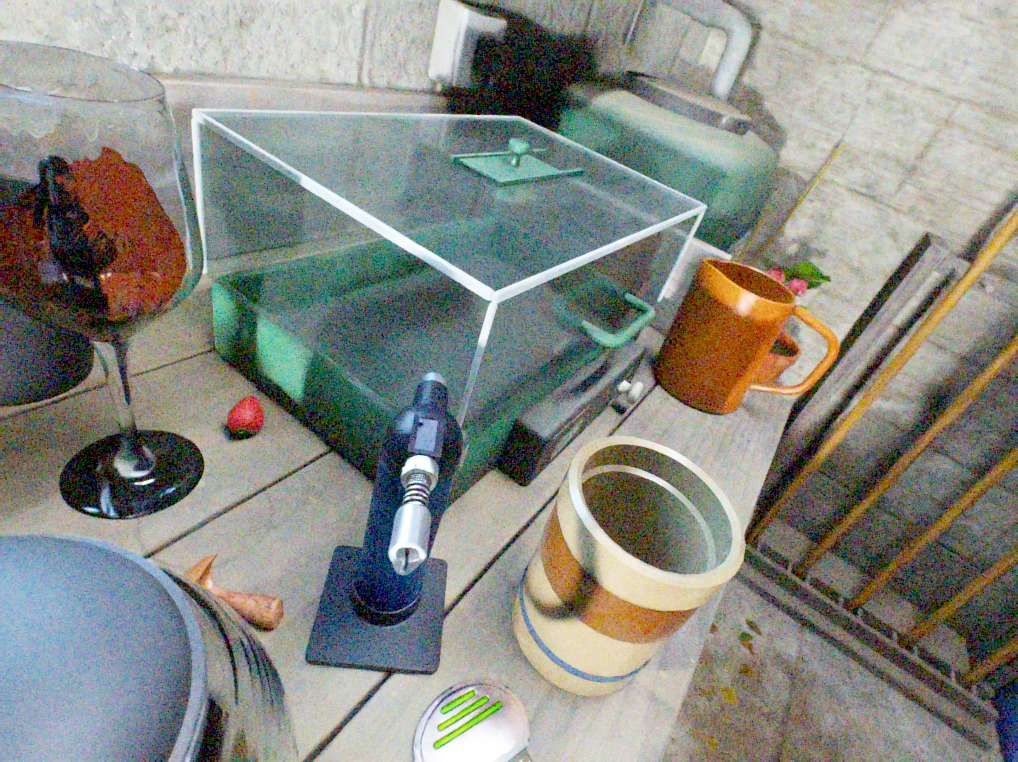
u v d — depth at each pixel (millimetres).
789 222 1493
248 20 489
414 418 242
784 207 1486
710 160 761
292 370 398
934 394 1461
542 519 418
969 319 1361
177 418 390
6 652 122
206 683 150
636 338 650
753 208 897
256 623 290
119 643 134
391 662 299
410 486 216
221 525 337
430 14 651
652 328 748
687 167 766
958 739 1387
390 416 359
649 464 327
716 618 1457
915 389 1481
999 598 1563
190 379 423
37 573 140
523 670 322
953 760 1335
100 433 362
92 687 125
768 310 545
